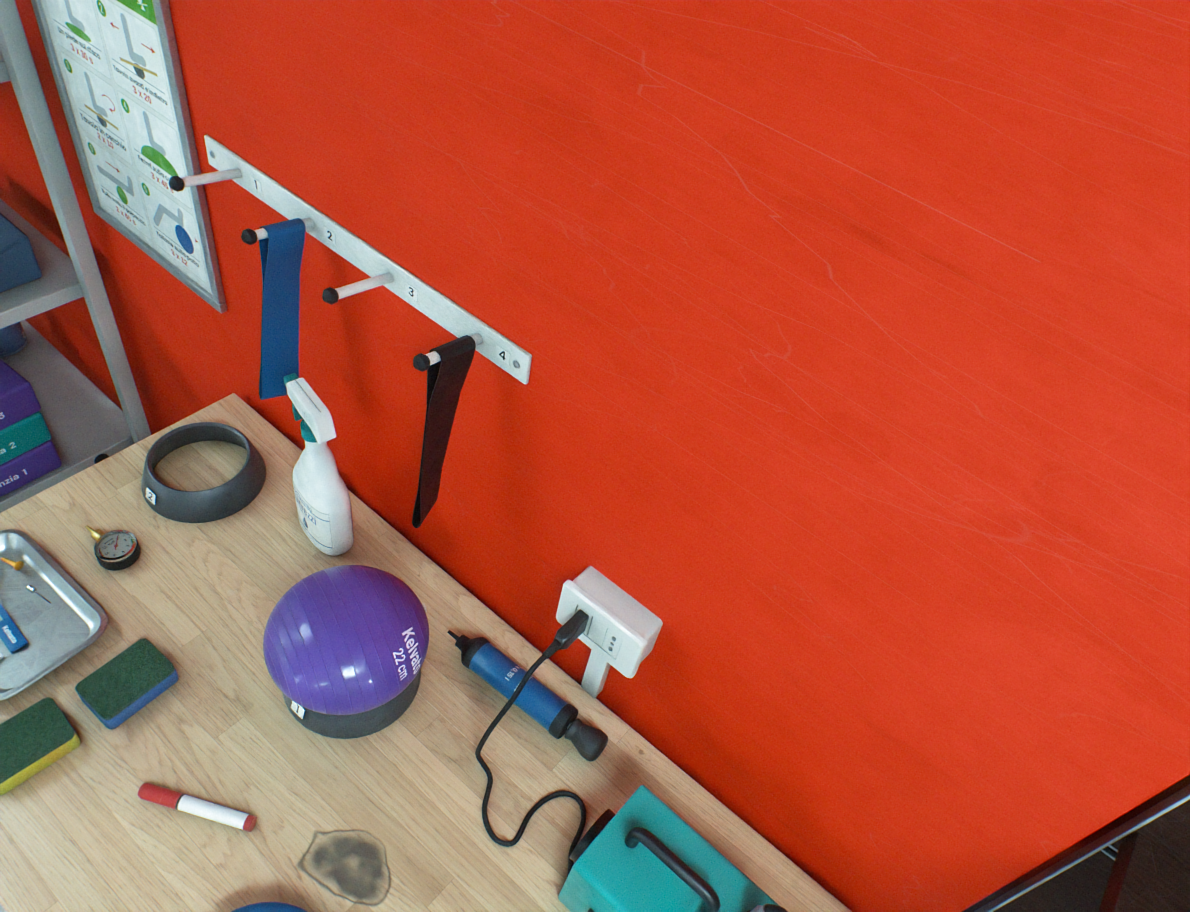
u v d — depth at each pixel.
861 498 0.690
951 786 0.795
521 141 0.729
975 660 0.699
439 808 1.001
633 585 0.964
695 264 0.677
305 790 0.990
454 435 1.048
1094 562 0.586
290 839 0.951
